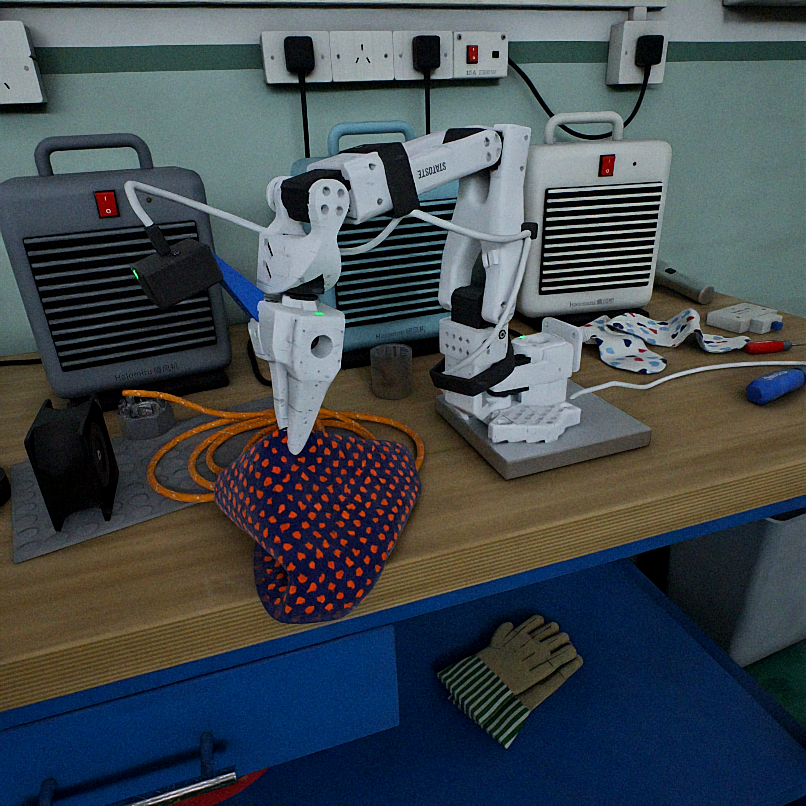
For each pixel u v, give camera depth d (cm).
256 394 67.5
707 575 124.7
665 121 103.2
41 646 35.1
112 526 45.1
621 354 72.7
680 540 53.0
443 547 41.8
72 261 58.4
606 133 96.0
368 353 74.0
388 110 88.5
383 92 87.3
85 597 38.7
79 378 63.6
